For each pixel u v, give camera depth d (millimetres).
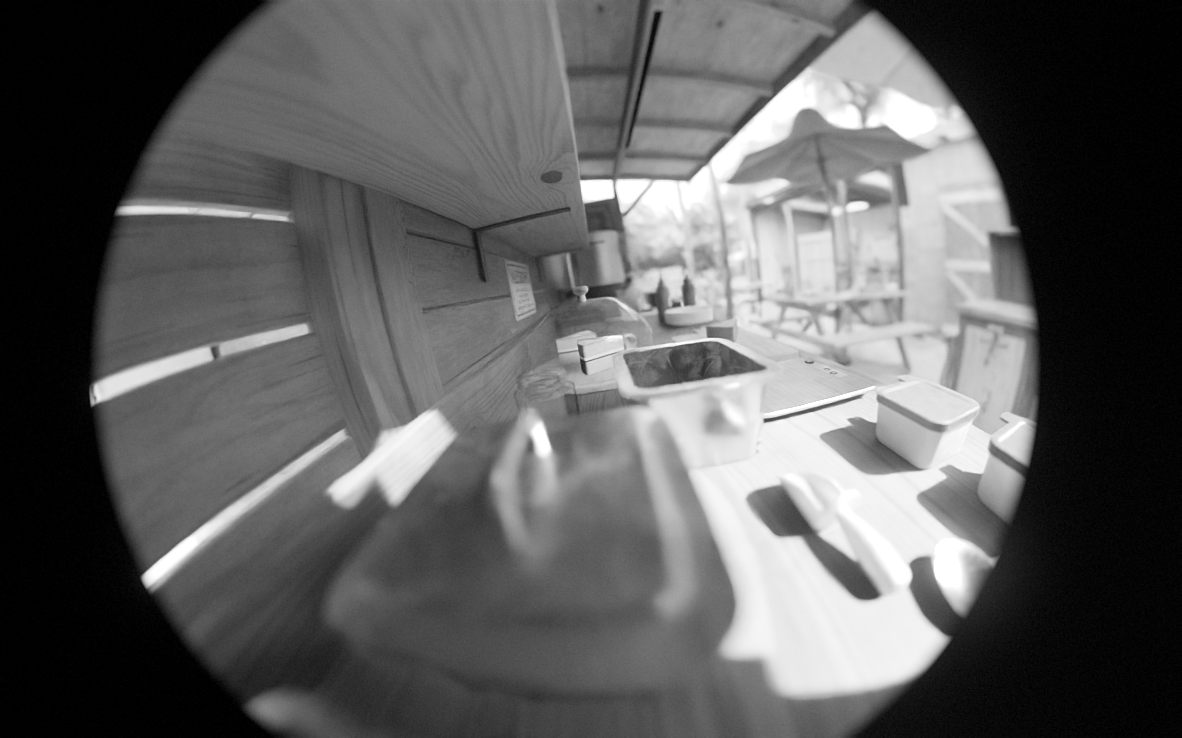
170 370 263
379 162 226
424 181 302
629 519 104
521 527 110
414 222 380
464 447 187
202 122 68
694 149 2054
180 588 68
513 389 617
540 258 1373
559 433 186
